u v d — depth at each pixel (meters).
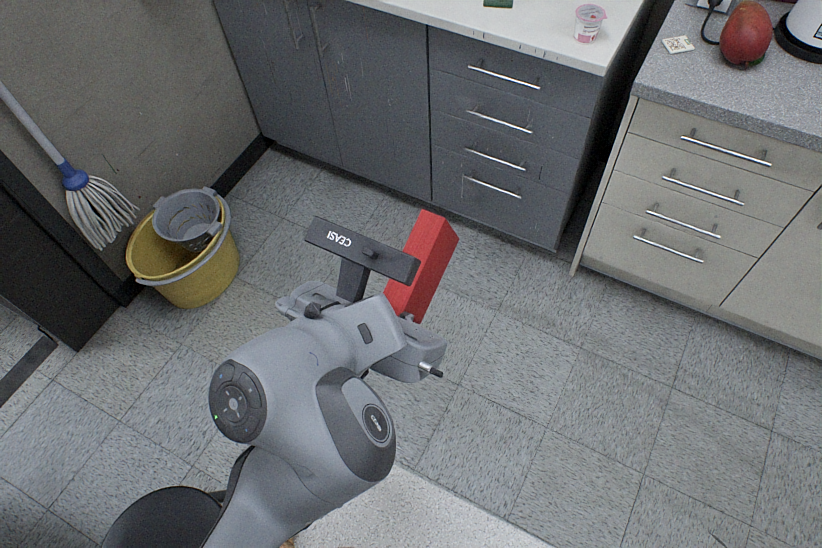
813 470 1.706
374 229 2.230
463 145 1.829
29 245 1.671
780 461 1.723
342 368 0.557
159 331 2.031
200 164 2.145
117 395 1.911
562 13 1.445
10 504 1.740
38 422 1.872
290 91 2.047
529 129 1.641
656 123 1.412
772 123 1.227
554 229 1.938
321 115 2.069
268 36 1.872
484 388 1.876
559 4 1.465
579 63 1.364
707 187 1.488
